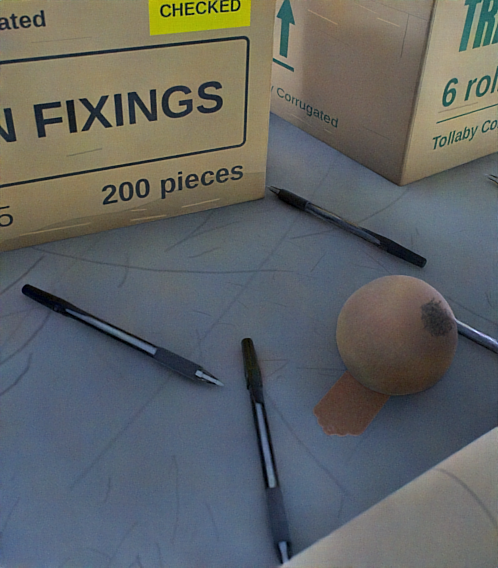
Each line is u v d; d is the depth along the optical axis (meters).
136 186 0.500
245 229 0.522
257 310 0.445
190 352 0.410
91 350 0.407
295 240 0.514
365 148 0.605
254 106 0.507
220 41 0.466
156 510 0.323
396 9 0.527
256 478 0.340
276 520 0.312
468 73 0.563
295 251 0.502
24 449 0.347
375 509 0.249
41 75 0.426
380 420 0.375
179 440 0.357
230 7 0.456
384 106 0.570
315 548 0.235
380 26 0.545
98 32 0.427
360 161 0.616
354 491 0.337
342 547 0.226
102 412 0.369
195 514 0.322
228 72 0.482
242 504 0.328
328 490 0.337
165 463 0.345
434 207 0.564
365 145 0.604
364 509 0.329
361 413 0.377
